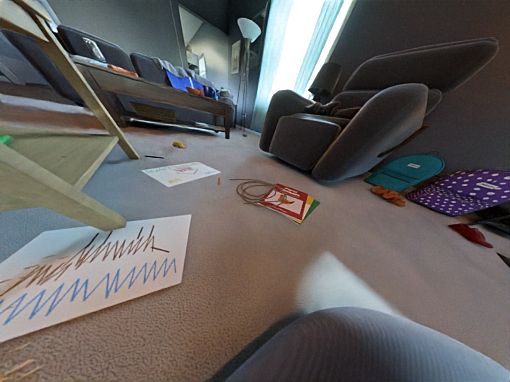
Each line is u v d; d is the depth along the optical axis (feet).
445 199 2.471
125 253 0.759
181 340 0.530
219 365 0.497
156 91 2.944
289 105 2.596
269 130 3.011
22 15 0.773
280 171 2.801
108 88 2.573
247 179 2.027
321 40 3.791
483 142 2.455
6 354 0.425
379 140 1.590
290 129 2.475
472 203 2.312
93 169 0.889
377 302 0.829
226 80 9.560
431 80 2.159
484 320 0.877
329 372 0.312
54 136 1.162
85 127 2.578
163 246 0.842
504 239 2.174
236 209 1.345
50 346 0.457
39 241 0.722
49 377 0.410
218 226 1.095
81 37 4.004
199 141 3.610
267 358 0.397
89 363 0.445
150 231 0.918
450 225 2.130
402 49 2.859
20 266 0.615
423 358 0.337
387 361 0.330
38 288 0.565
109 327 0.519
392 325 0.431
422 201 2.727
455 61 1.956
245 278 0.786
